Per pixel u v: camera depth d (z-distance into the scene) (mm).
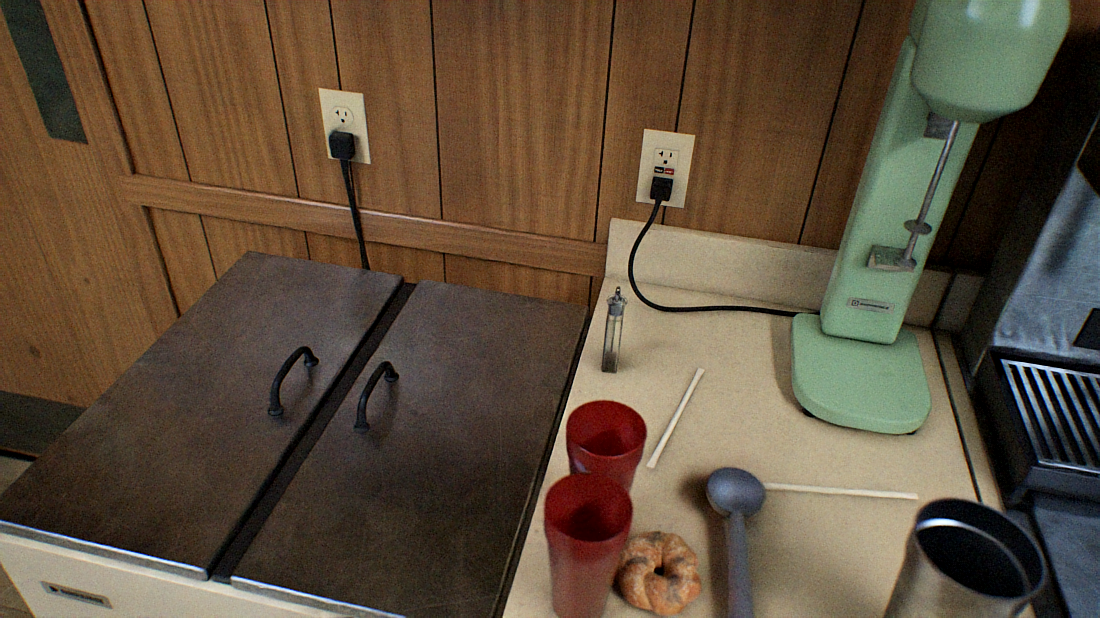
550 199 1208
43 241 1577
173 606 870
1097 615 772
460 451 971
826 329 1073
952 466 942
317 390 1050
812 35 984
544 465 986
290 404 1026
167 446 960
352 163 1252
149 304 1535
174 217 1405
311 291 1230
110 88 1273
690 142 1098
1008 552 668
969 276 1102
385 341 1138
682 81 1055
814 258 1140
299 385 1056
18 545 868
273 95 1211
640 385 1039
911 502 895
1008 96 727
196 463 940
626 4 1013
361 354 1128
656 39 1031
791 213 1131
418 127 1187
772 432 977
